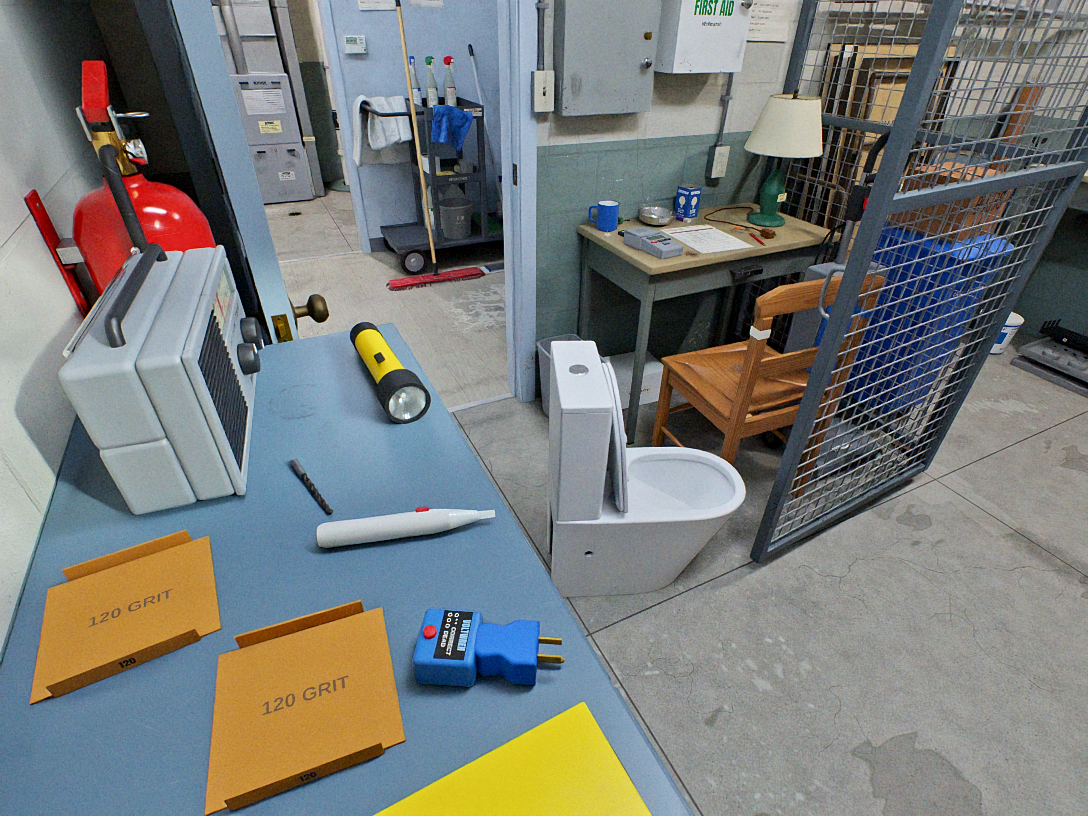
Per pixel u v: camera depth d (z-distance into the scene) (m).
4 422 0.471
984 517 1.987
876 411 2.281
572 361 1.396
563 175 2.057
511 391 2.571
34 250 0.625
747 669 1.504
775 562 1.805
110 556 0.443
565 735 0.302
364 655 0.389
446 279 3.651
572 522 1.451
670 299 2.614
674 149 2.207
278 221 4.660
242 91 4.551
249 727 0.349
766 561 1.807
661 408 2.052
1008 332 2.892
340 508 0.507
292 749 0.339
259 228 0.890
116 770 0.330
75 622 0.406
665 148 2.187
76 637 0.397
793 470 1.515
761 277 2.124
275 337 0.989
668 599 1.682
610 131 2.049
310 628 0.406
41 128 0.754
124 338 0.441
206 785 0.324
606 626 1.603
